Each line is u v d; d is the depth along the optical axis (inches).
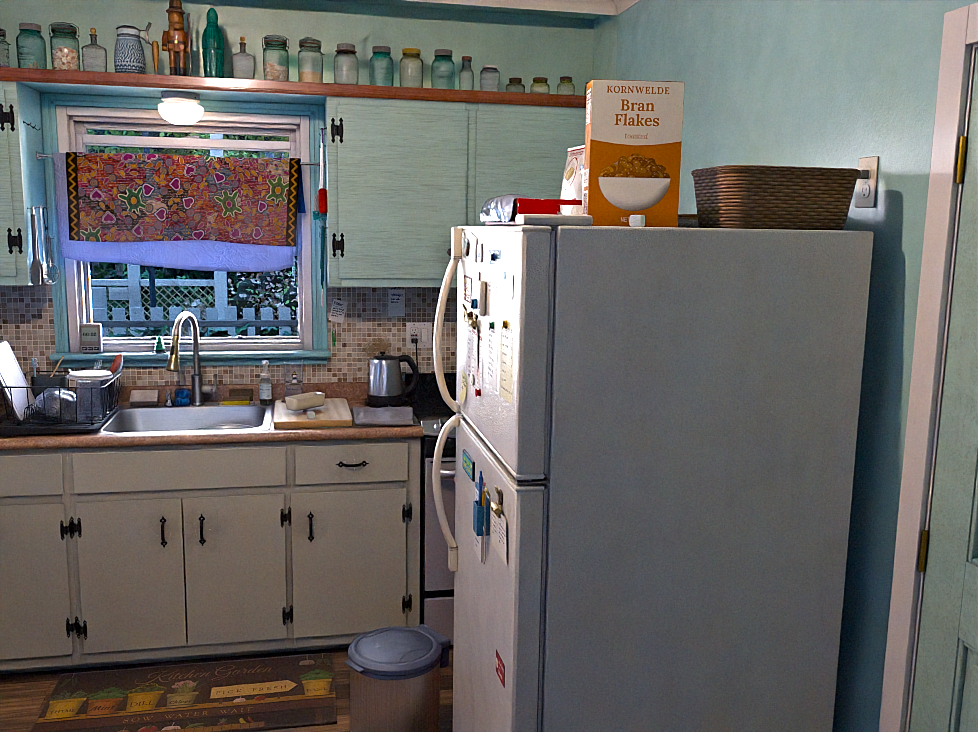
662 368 72.39
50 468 124.19
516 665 73.88
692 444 74.00
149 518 128.02
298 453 130.94
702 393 73.46
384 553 136.03
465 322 92.80
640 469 73.39
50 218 141.20
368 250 140.15
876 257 78.98
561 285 69.56
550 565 73.11
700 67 113.40
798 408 75.49
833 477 77.24
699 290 71.98
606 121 72.93
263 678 129.39
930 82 71.85
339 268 139.67
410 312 155.48
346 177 137.72
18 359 143.70
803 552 77.80
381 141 137.95
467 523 93.44
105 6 138.52
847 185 74.61
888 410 77.67
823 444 76.53
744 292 72.81
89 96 139.61
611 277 70.29
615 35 144.04
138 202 139.02
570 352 70.57
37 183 136.26
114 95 140.24
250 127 146.47
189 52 131.44
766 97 97.34
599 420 71.98
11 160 128.24
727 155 106.52
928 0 71.94
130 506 127.22
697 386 73.27
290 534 133.11
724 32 106.80
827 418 76.21
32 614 126.79
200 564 130.56
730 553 76.34
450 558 99.48
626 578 74.69
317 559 134.03
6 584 125.42
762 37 98.00
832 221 75.22
